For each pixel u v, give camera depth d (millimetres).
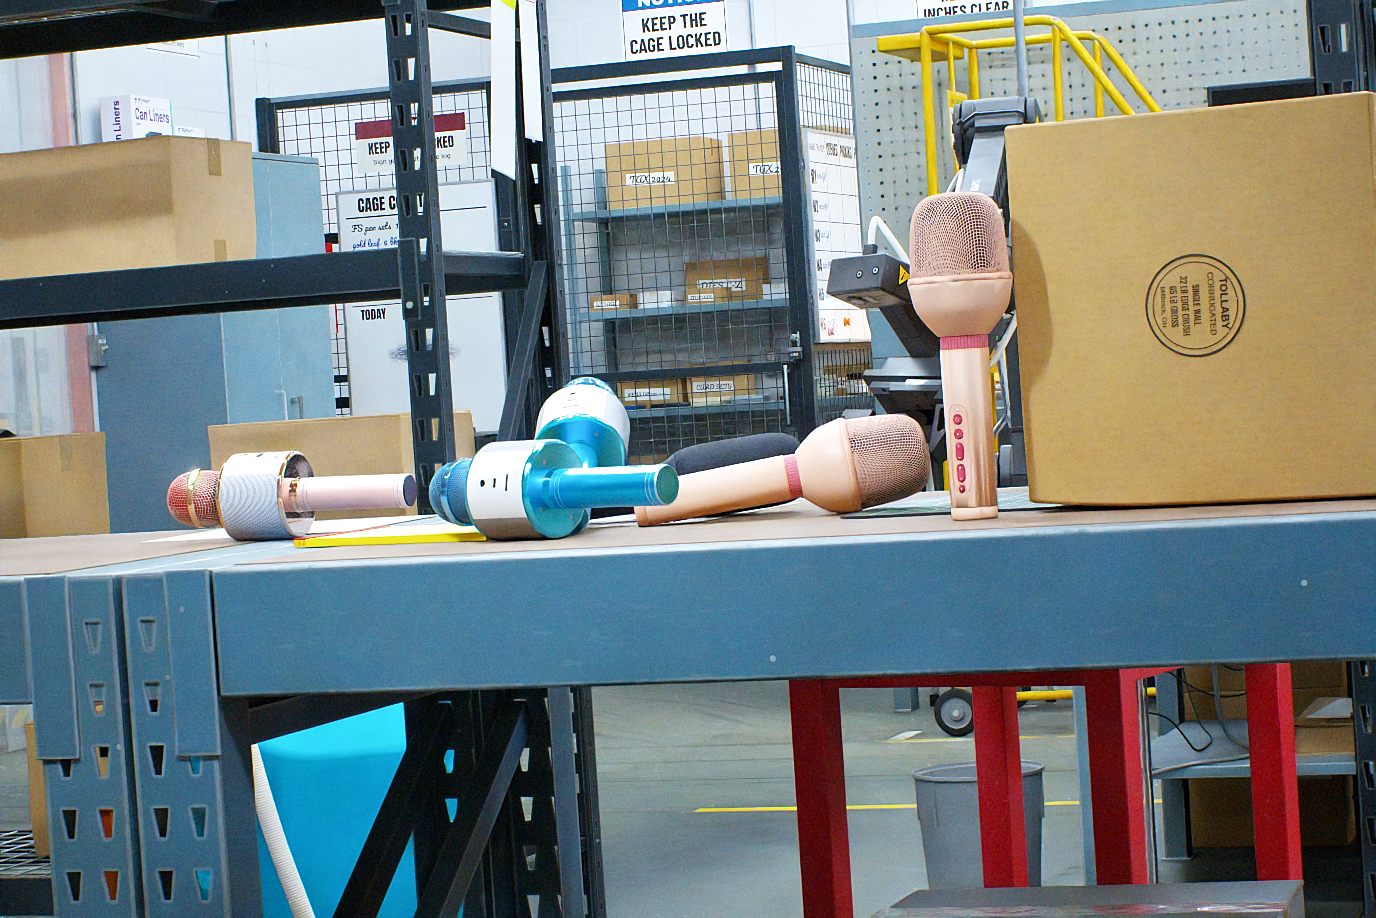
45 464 6215
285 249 10839
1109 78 9324
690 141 12395
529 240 6128
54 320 6468
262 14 6292
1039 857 5970
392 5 5580
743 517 2908
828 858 3444
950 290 2566
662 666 2508
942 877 5943
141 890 2674
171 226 6010
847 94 11742
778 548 2474
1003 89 9425
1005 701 3811
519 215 11473
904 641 2445
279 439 5967
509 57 5719
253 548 2949
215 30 6326
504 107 5686
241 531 3081
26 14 5812
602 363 12938
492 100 5639
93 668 2667
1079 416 2605
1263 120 2530
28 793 8964
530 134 5809
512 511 2711
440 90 11496
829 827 3441
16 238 6125
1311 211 2515
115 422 10520
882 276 2814
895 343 9562
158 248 6023
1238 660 2365
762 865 6807
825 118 12599
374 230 11575
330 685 2599
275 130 11708
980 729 3821
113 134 10551
